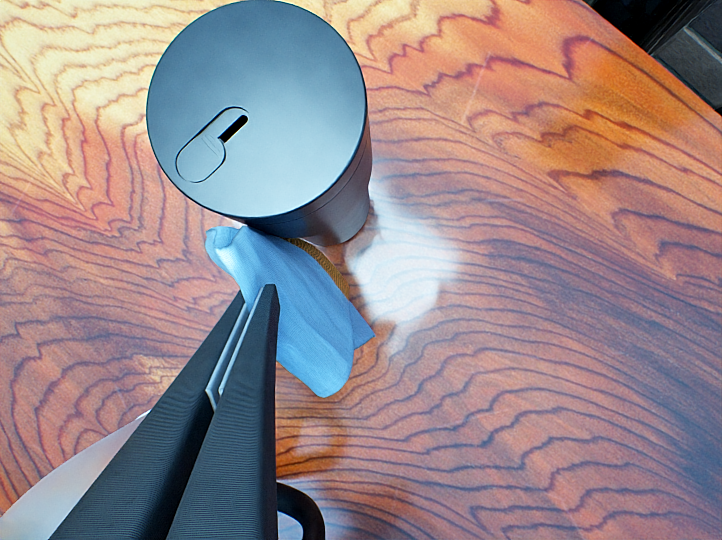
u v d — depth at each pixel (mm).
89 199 390
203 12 392
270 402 108
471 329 377
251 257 148
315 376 167
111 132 391
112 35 394
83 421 385
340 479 377
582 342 373
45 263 390
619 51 379
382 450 376
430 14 385
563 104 379
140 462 86
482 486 373
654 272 373
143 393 384
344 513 376
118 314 387
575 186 377
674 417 369
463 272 378
